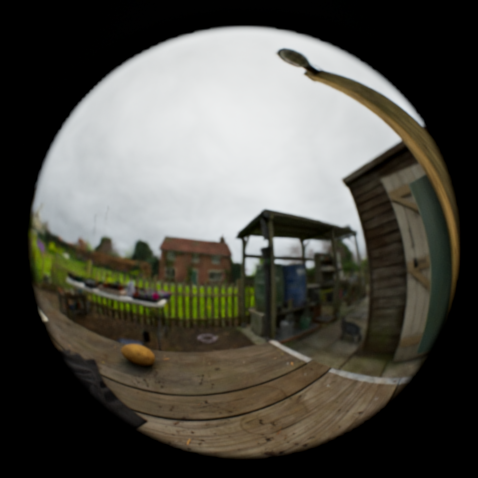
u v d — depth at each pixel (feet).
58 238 16.736
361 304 8.679
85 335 0.416
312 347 4.395
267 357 1.090
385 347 1.682
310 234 11.606
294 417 0.223
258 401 0.439
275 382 0.650
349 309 8.456
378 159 2.620
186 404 0.332
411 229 1.664
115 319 4.898
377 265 3.149
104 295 3.015
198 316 7.689
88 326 2.349
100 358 0.315
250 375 0.780
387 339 1.787
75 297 2.472
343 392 0.285
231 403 0.419
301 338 5.605
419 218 1.347
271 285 5.919
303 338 5.575
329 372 0.594
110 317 4.798
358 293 11.926
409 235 1.736
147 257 66.898
